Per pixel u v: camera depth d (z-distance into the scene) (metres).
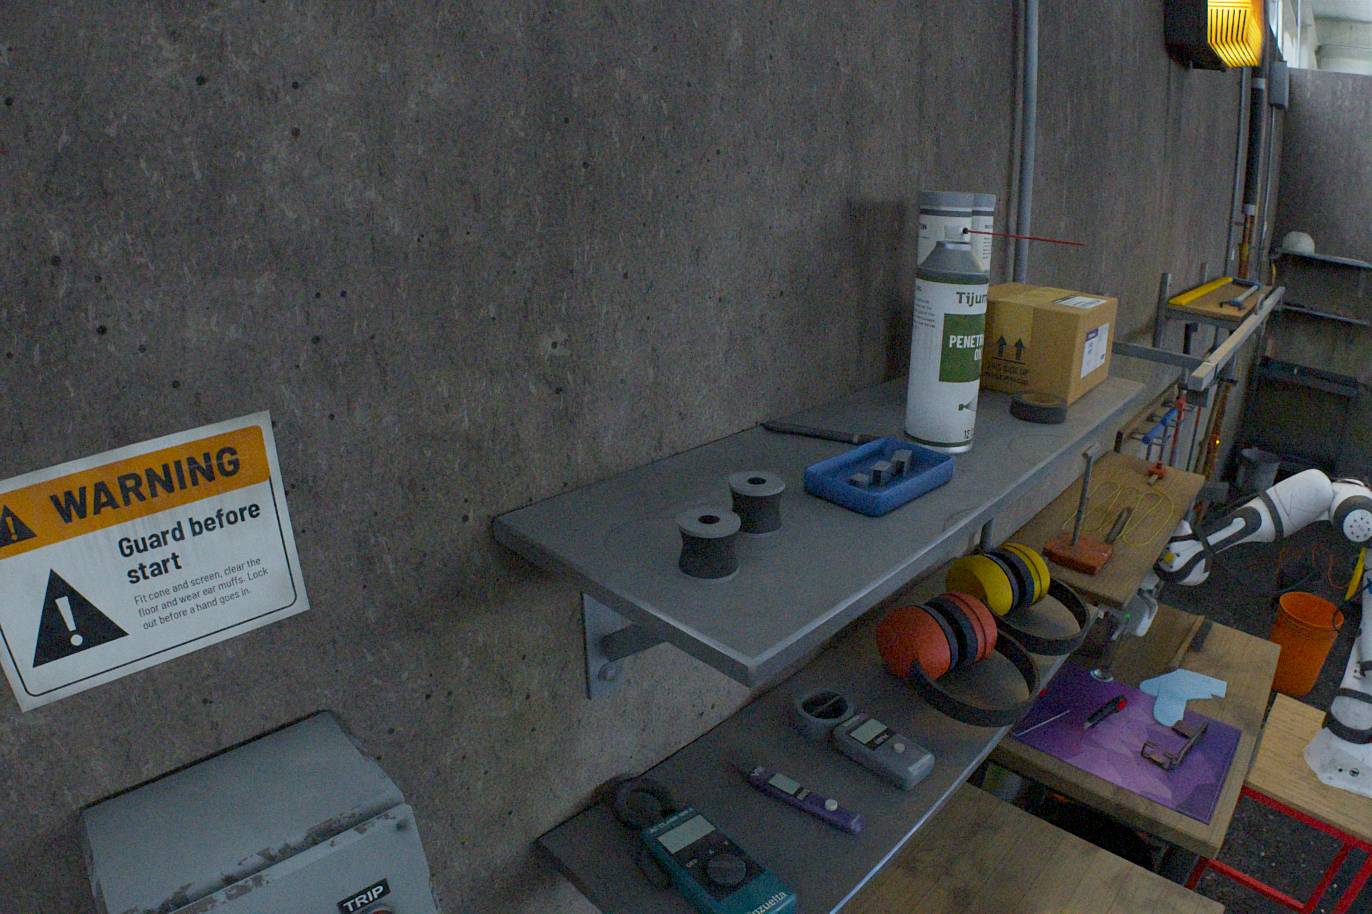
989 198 0.772
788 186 0.718
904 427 0.763
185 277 0.386
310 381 0.456
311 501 0.476
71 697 0.386
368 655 0.533
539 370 0.577
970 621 0.915
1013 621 1.041
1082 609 0.990
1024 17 0.960
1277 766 1.396
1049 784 1.337
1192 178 2.054
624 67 0.553
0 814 0.360
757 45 0.641
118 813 0.396
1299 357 4.777
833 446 0.713
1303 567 3.232
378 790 0.439
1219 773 1.250
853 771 0.784
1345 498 1.223
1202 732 1.337
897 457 0.633
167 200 0.367
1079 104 1.216
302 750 0.469
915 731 0.839
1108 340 0.920
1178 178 1.901
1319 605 2.681
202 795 0.420
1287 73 3.390
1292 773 1.366
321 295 0.447
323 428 0.470
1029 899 1.059
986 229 0.785
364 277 0.463
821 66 0.707
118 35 0.320
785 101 0.685
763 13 0.636
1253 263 3.832
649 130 0.587
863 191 0.805
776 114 0.681
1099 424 0.784
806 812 0.726
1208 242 2.457
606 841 0.703
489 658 0.613
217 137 0.376
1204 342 2.794
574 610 0.666
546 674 0.662
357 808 0.425
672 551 0.524
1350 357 4.474
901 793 0.748
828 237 0.781
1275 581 3.517
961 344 0.648
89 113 0.323
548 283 0.562
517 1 0.477
